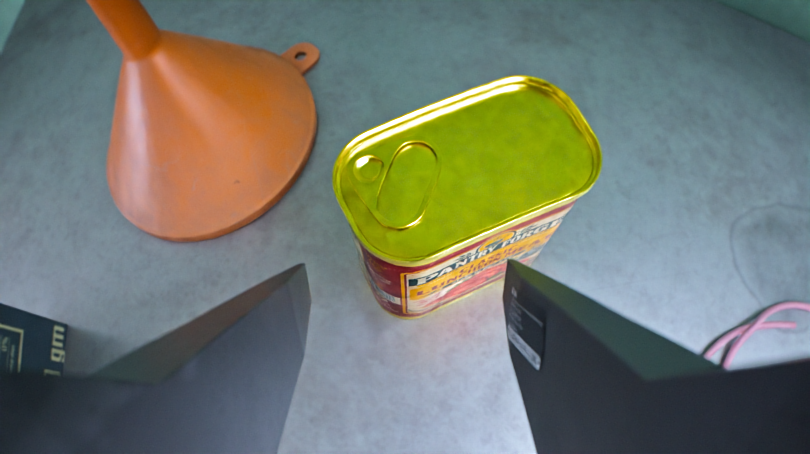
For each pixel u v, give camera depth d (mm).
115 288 229
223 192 204
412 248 143
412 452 226
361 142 142
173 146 180
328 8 217
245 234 225
